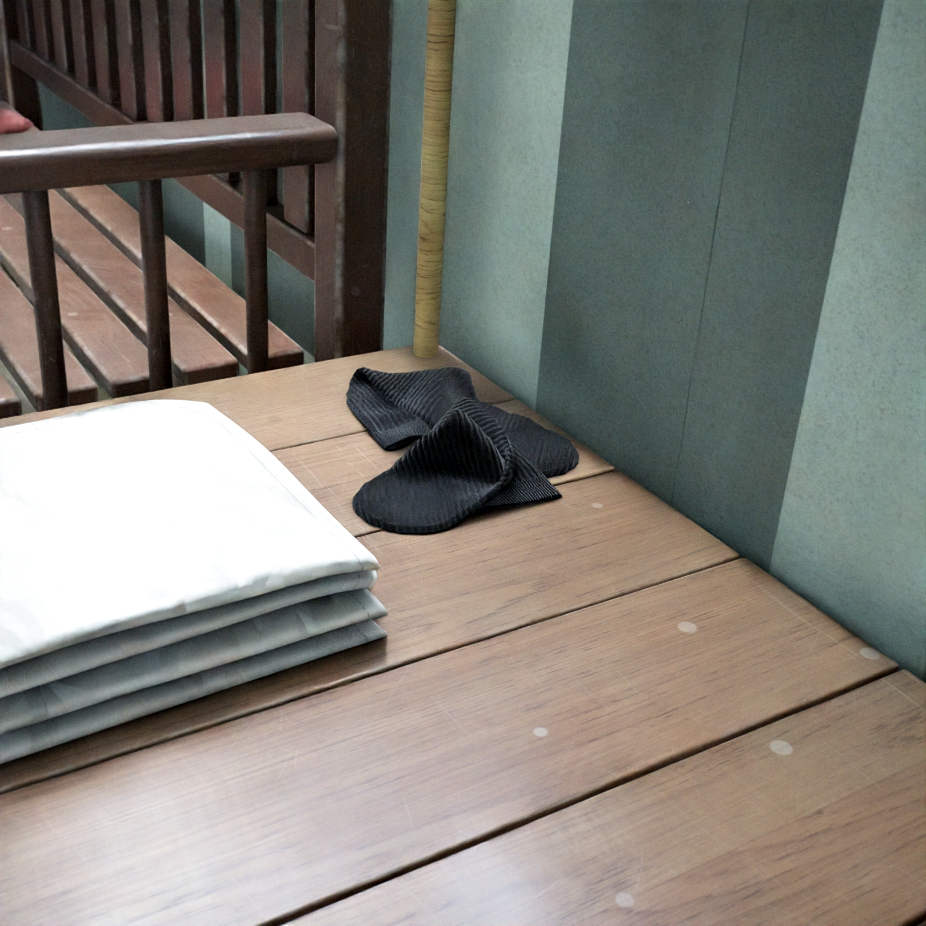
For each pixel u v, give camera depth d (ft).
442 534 2.906
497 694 2.395
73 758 2.176
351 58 3.608
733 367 2.904
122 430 2.817
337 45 3.589
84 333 4.165
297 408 3.450
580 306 3.364
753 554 2.975
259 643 2.347
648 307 3.122
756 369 2.840
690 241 2.942
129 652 2.219
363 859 2.006
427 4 3.708
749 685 2.464
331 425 3.369
